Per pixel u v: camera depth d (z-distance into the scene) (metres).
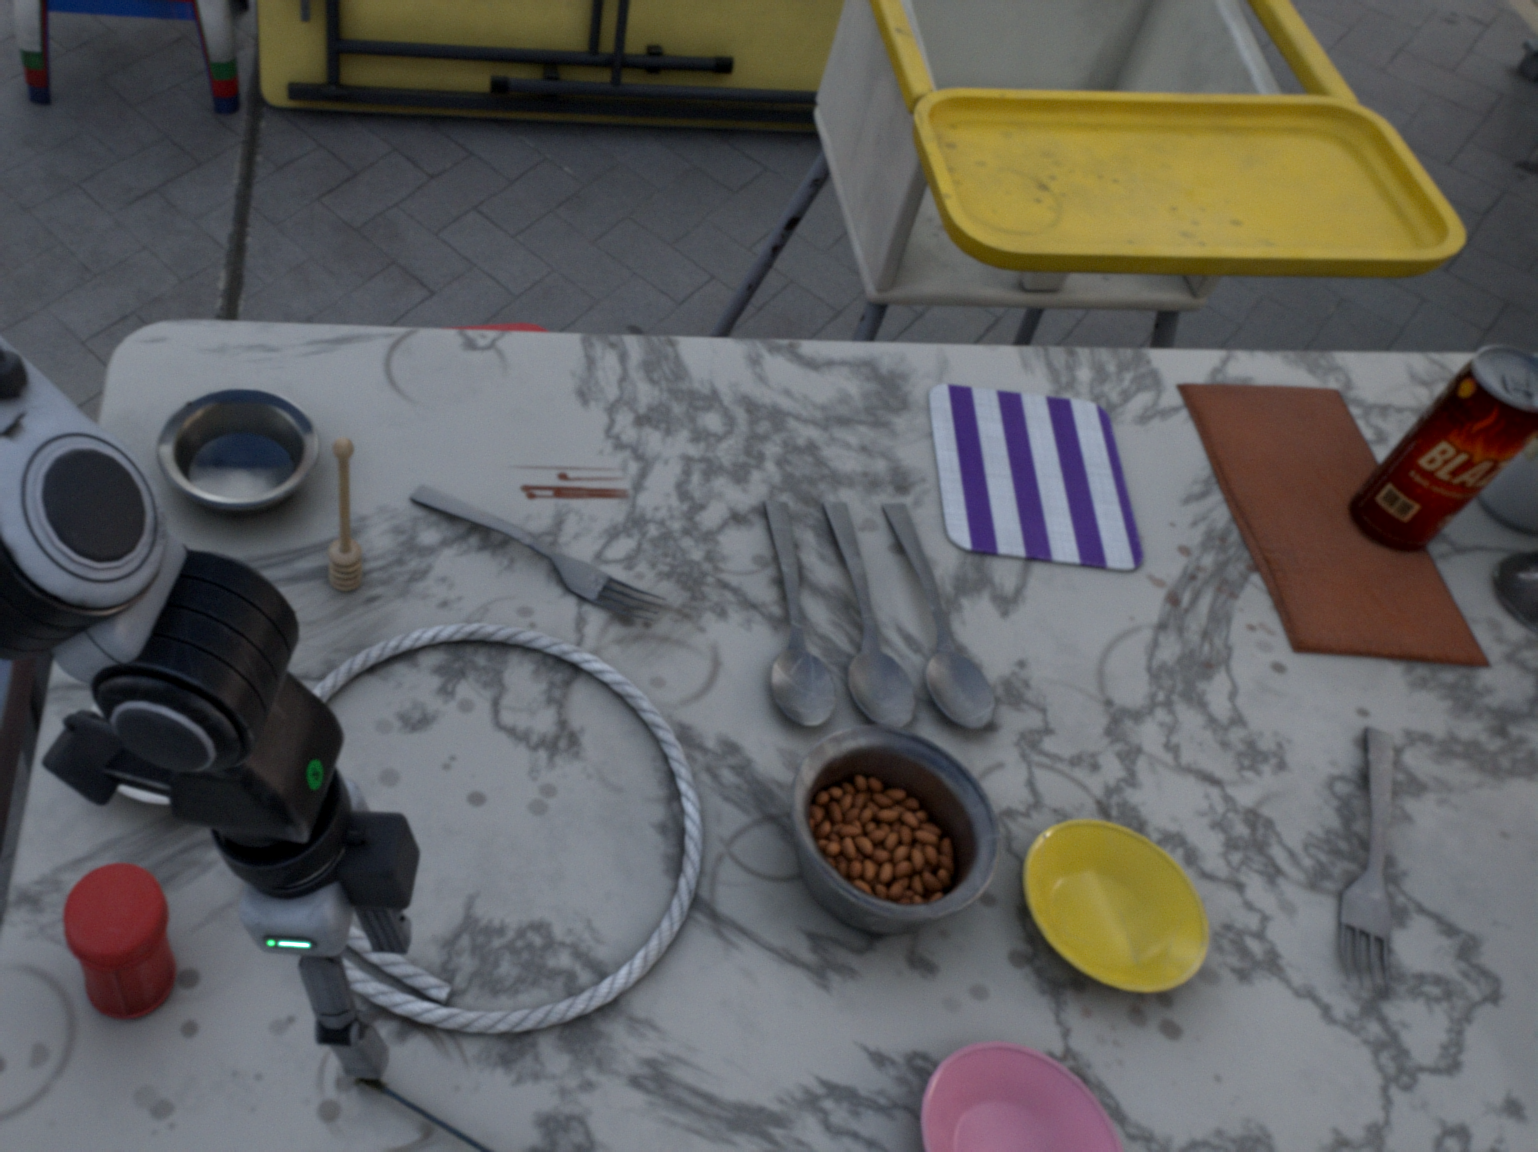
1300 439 1.012
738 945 0.746
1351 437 1.018
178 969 0.716
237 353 0.992
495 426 0.968
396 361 1.000
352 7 2.416
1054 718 0.852
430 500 0.915
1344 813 0.827
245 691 0.386
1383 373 1.066
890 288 1.429
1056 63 1.588
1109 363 1.053
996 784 0.820
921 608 0.897
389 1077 0.691
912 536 0.923
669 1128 0.686
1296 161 1.252
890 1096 0.704
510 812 0.785
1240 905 0.785
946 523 0.939
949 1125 0.688
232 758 0.396
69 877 0.742
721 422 0.987
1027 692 0.863
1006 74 1.595
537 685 0.839
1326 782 0.839
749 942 0.748
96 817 0.765
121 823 0.763
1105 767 0.833
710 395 1.002
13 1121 0.666
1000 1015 0.734
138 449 0.930
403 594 0.873
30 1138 0.662
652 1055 0.707
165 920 0.668
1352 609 0.917
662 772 0.808
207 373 0.978
